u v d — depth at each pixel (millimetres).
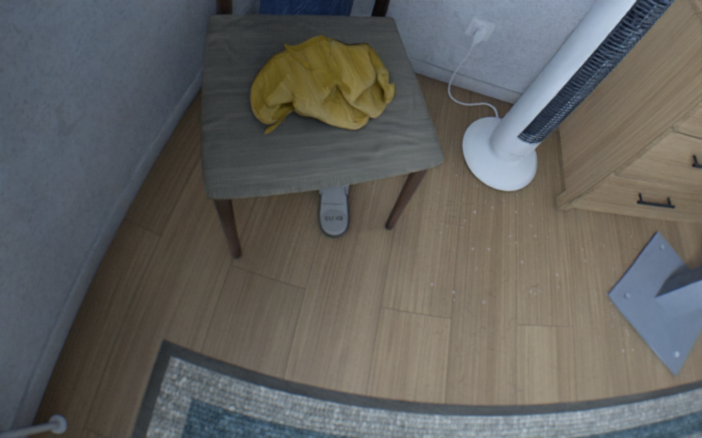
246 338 583
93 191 514
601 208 1127
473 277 927
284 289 707
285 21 752
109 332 432
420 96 775
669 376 836
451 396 658
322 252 817
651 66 1029
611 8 853
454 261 944
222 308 606
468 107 1395
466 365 731
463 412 632
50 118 385
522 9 1229
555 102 1013
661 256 1184
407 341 731
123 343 434
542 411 681
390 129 680
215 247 697
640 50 1104
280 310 666
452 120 1320
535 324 876
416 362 698
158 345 474
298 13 800
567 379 770
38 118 358
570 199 1131
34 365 268
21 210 314
